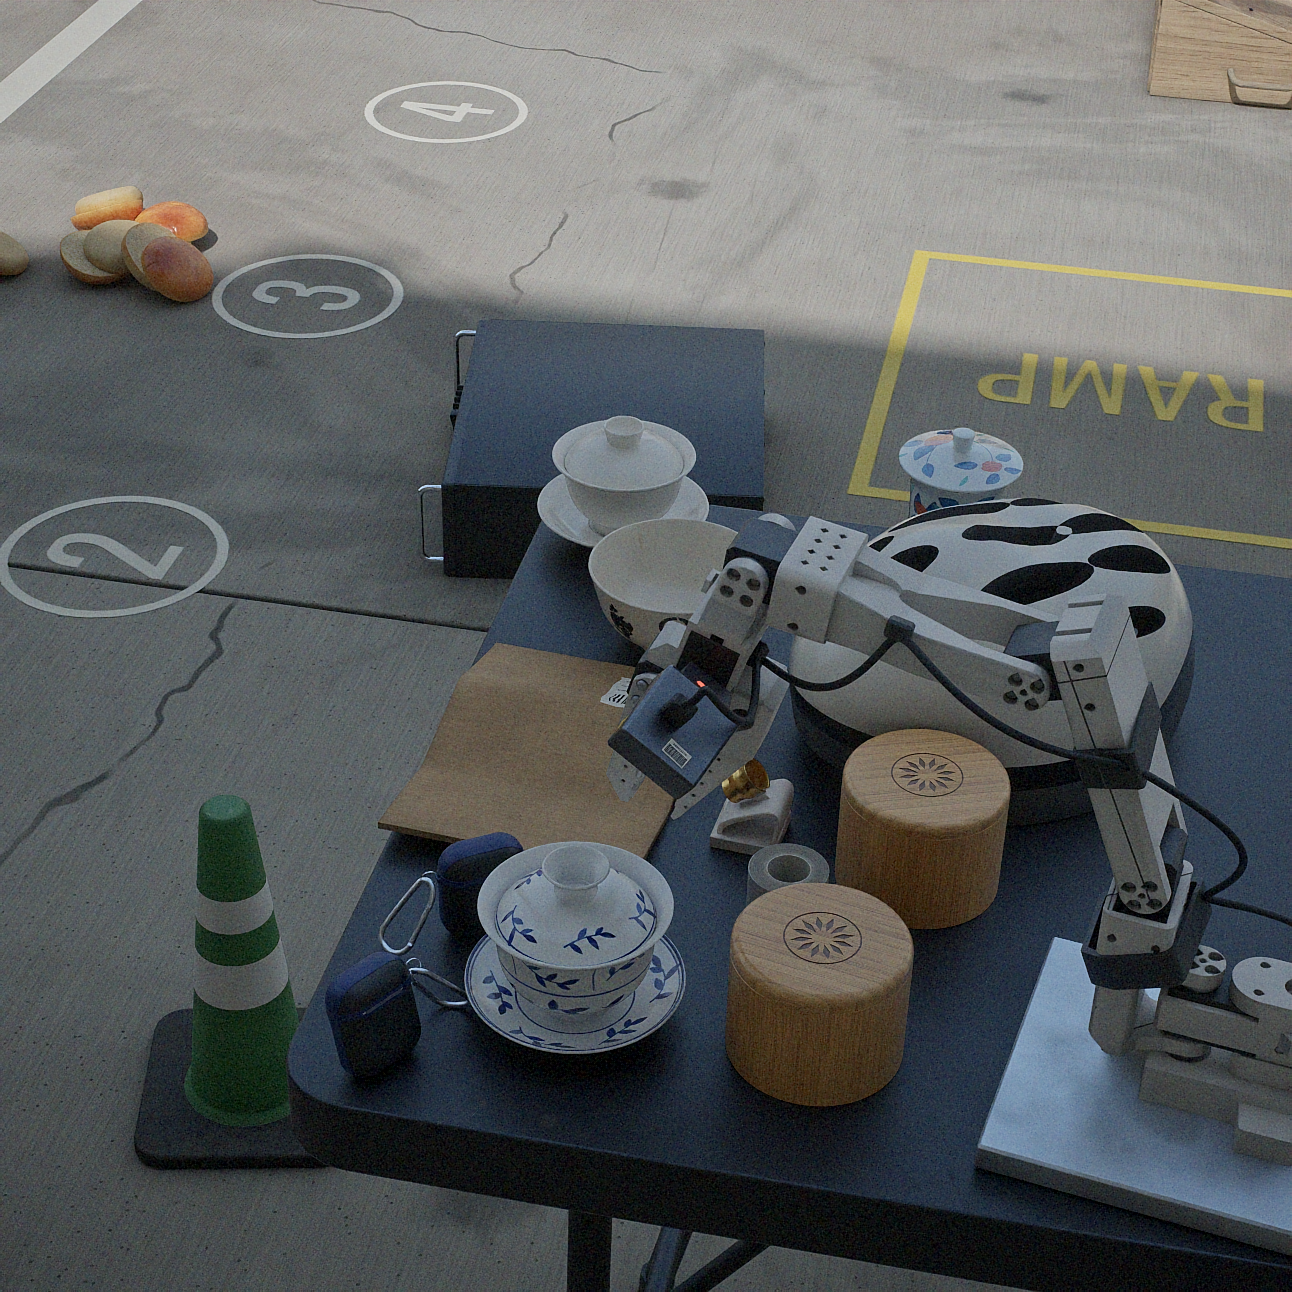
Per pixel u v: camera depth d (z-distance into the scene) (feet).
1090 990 4.035
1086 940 3.728
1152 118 13.886
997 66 14.528
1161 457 10.590
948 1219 3.698
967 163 13.279
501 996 4.013
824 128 13.656
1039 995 4.022
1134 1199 3.676
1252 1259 3.623
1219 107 14.051
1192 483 10.406
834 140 13.513
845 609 3.533
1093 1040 3.935
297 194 12.750
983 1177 3.751
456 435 9.747
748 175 13.079
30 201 12.610
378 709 8.902
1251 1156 3.727
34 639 9.237
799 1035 3.790
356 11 15.101
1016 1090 3.836
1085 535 4.575
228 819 6.605
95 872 8.093
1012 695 3.506
